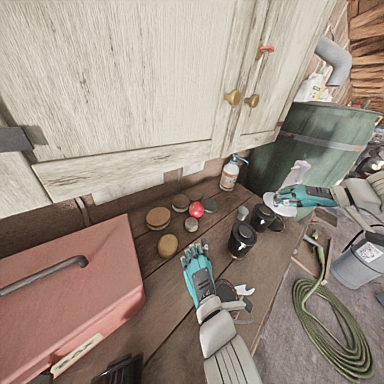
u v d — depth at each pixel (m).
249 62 0.257
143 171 0.221
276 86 0.402
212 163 0.828
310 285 1.097
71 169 0.155
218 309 0.196
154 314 0.314
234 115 0.303
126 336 0.281
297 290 1.056
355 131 0.553
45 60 0.114
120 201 0.517
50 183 0.148
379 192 0.191
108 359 0.255
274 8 0.247
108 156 0.175
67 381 0.231
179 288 0.362
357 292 1.109
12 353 0.181
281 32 0.302
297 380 0.709
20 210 0.142
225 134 0.329
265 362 0.747
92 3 0.116
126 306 0.263
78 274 0.263
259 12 0.219
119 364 0.210
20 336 0.193
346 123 0.549
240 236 0.405
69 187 0.162
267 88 0.373
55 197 0.157
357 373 0.738
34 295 0.230
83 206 0.426
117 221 0.377
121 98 0.161
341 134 0.563
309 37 0.398
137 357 0.225
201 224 0.555
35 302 0.224
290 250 0.502
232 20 0.208
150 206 0.607
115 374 0.202
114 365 0.219
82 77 0.132
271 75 0.356
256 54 0.267
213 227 0.549
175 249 0.424
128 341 0.276
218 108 0.272
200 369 0.258
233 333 0.171
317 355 0.792
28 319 0.207
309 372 0.736
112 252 0.305
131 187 0.512
